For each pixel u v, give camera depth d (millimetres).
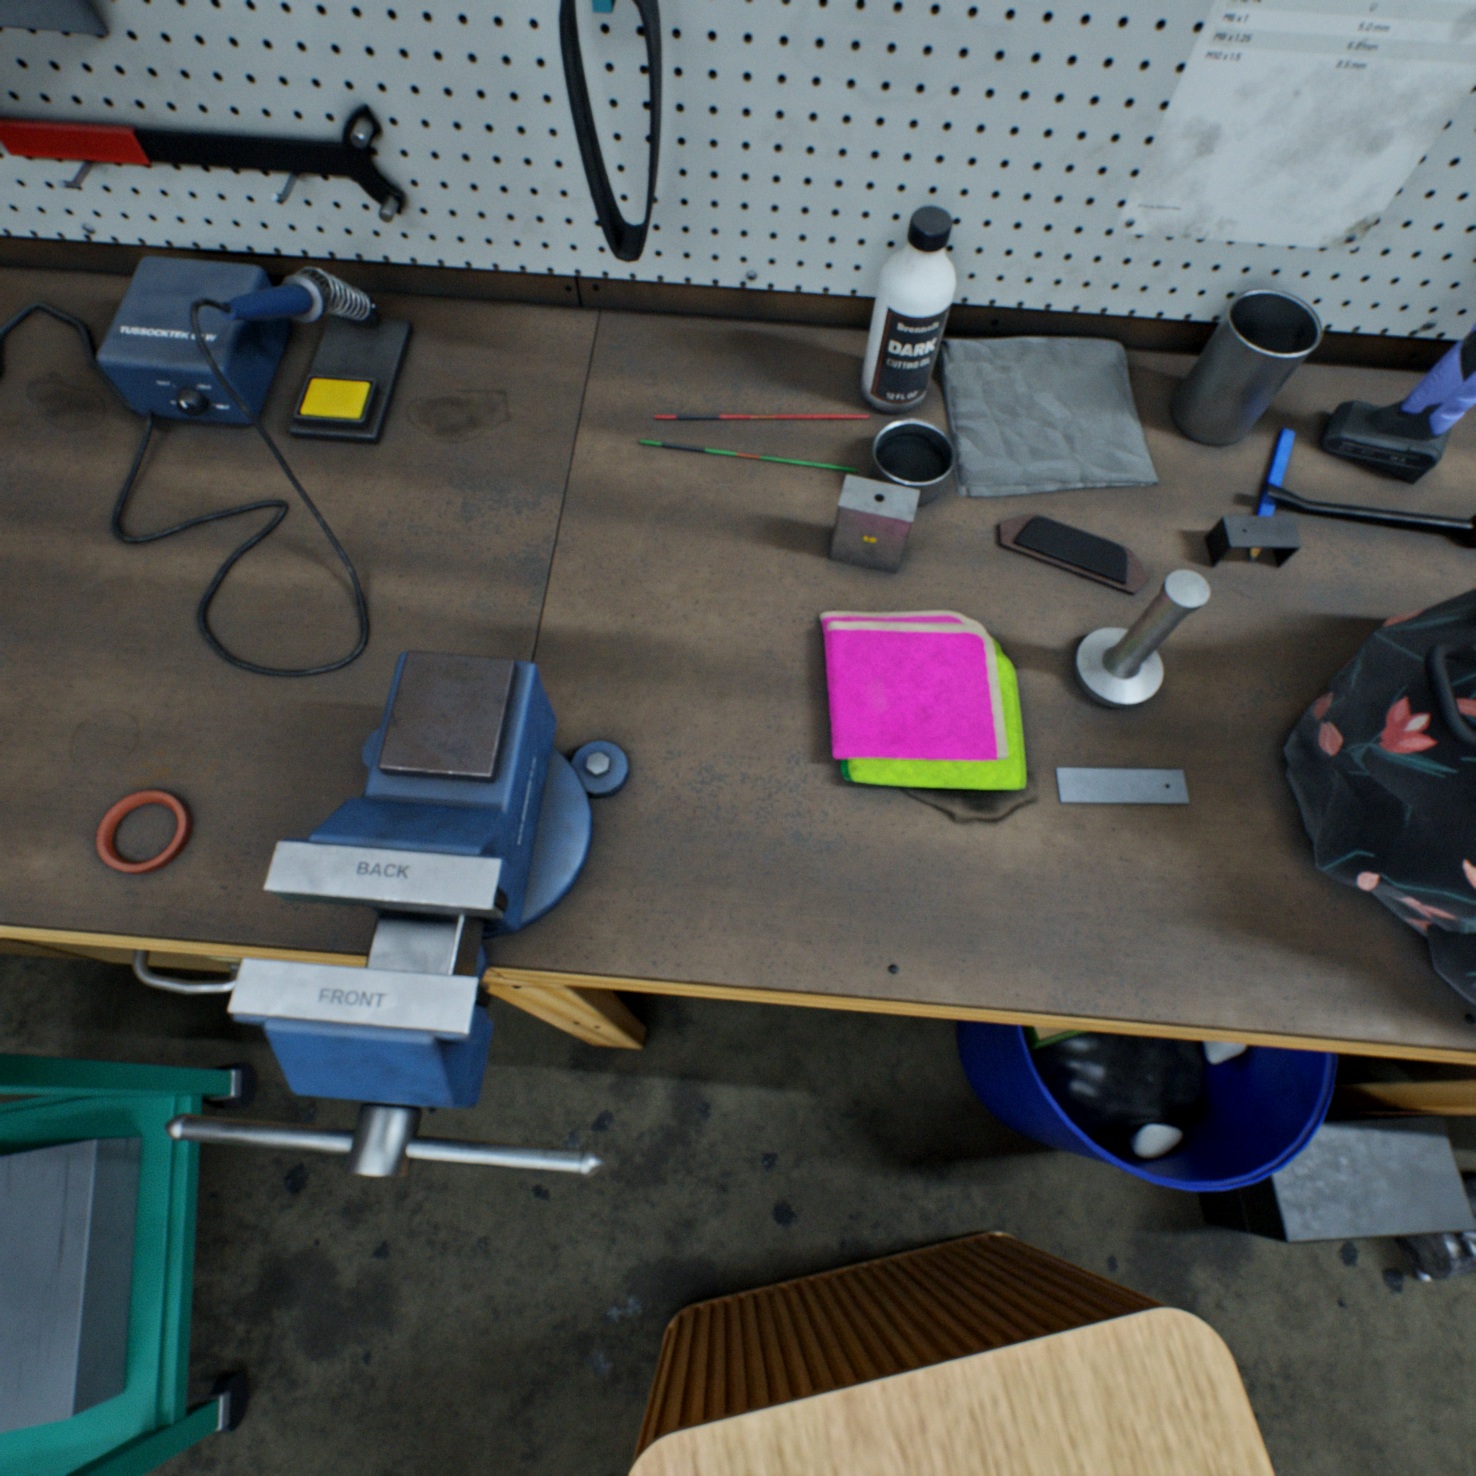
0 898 653
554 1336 1355
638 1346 1351
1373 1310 1377
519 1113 1473
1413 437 779
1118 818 685
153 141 730
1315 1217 1220
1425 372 863
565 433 823
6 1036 1512
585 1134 1462
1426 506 802
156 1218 1217
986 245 761
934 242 681
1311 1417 1324
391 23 641
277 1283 1378
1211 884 666
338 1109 1473
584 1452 1300
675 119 686
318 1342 1349
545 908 639
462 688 578
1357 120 643
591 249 798
